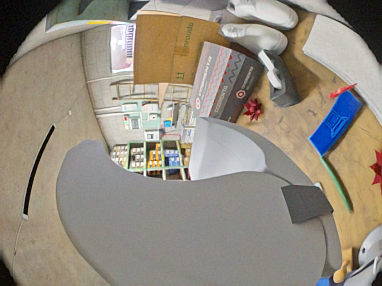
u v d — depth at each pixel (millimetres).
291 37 149
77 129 1566
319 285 109
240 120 463
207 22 302
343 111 106
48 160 879
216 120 90
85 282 915
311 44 103
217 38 376
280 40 164
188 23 300
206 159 98
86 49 989
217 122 82
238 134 68
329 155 167
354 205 102
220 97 374
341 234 118
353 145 107
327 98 143
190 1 290
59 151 1113
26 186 475
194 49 419
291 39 153
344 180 132
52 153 958
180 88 2321
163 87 665
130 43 2586
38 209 608
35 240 414
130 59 3180
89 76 1461
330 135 147
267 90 307
